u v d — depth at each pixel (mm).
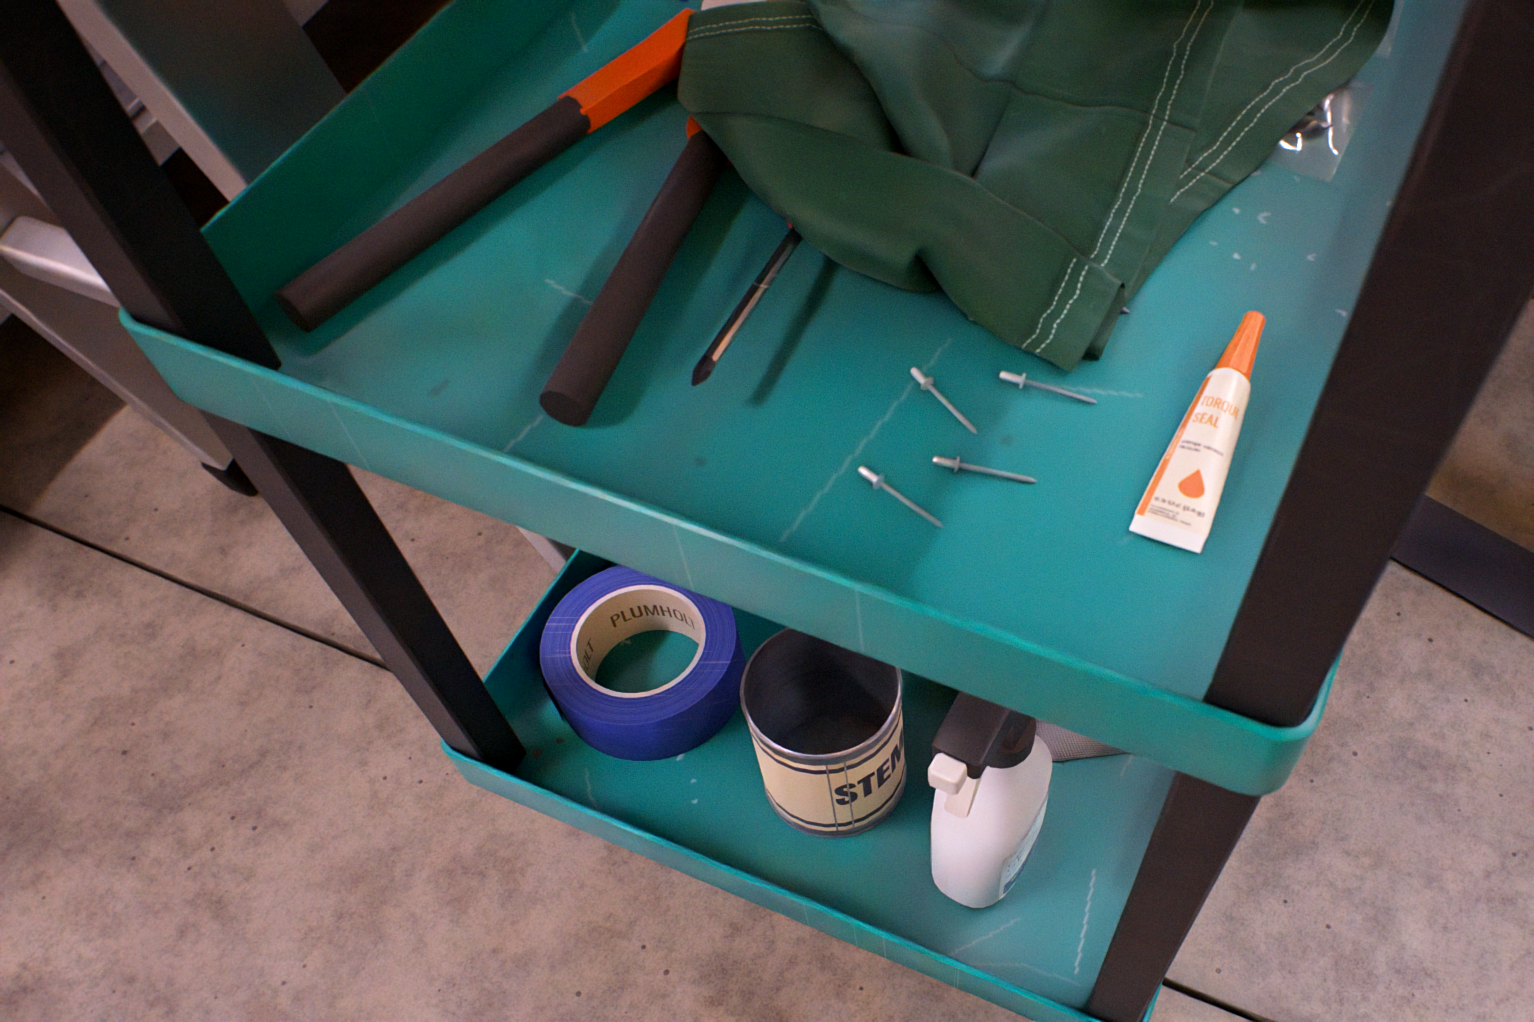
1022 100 555
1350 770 949
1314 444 264
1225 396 456
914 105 514
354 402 419
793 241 493
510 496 425
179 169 1307
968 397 475
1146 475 455
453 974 864
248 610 1032
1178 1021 849
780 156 493
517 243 518
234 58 483
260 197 480
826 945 876
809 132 494
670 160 546
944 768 539
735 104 532
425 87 540
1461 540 1056
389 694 979
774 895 694
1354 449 261
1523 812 931
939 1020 849
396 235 496
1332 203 534
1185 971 868
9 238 790
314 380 478
